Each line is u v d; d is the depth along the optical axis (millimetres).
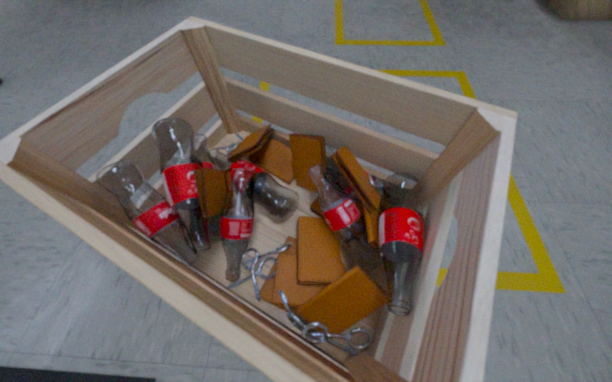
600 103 595
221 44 354
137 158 359
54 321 372
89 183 305
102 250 175
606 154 515
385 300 298
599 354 338
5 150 226
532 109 589
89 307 381
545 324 358
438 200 322
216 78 407
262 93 401
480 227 186
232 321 155
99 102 285
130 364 342
